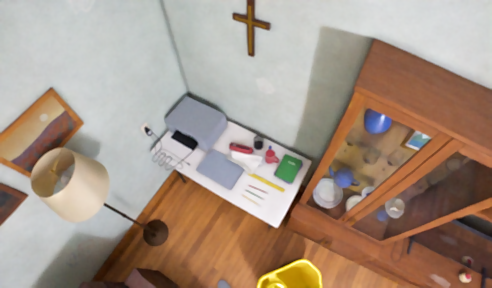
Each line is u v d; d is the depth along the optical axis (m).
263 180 1.898
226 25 1.356
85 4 1.030
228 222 2.462
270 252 2.304
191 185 2.670
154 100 1.860
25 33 0.861
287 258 2.270
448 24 0.747
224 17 1.314
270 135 2.069
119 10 1.217
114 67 1.380
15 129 0.965
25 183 1.124
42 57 0.965
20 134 0.997
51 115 1.114
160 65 1.740
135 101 1.678
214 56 1.636
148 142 2.021
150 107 1.854
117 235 2.136
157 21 1.507
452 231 1.339
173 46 1.765
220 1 1.235
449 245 1.482
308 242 2.342
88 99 1.310
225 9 1.264
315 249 2.304
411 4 0.771
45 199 1.008
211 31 1.457
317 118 1.586
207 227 2.437
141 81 1.643
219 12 1.302
